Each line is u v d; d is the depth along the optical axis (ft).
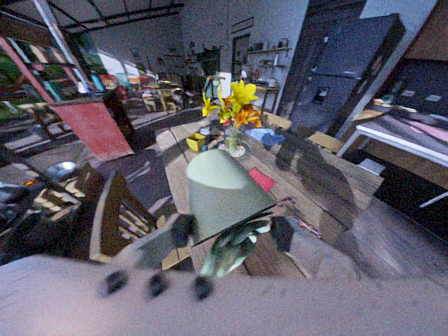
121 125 7.639
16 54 2.986
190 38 21.286
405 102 5.483
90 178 4.487
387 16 3.197
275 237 0.248
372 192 1.668
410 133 3.251
